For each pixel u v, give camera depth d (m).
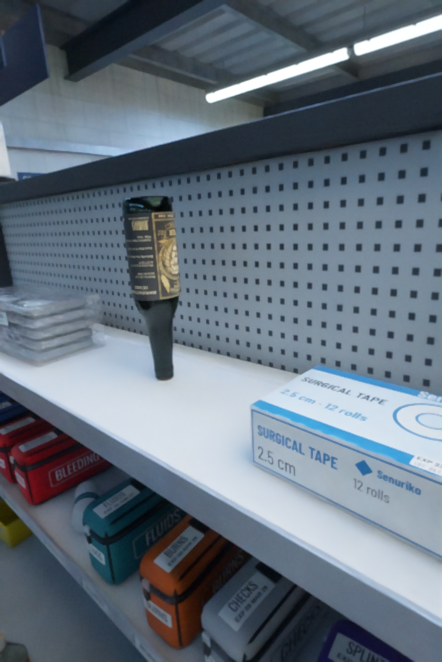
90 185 0.680
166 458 0.342
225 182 0.509
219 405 0.433
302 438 0.281
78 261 0.811
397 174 0.372
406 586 0.214
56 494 0.762
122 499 0.579
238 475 0.314
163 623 0.471
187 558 0.473
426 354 0.394
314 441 0.274
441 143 0.343
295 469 0.293
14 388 0.523
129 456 0.353
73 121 3.429
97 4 2.905
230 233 0.525
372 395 0.318
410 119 0.336
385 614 0.206
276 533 0.247
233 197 0.507
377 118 0.353
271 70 3.410
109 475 0.828
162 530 0.613
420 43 3.943
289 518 0.267
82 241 0.781
